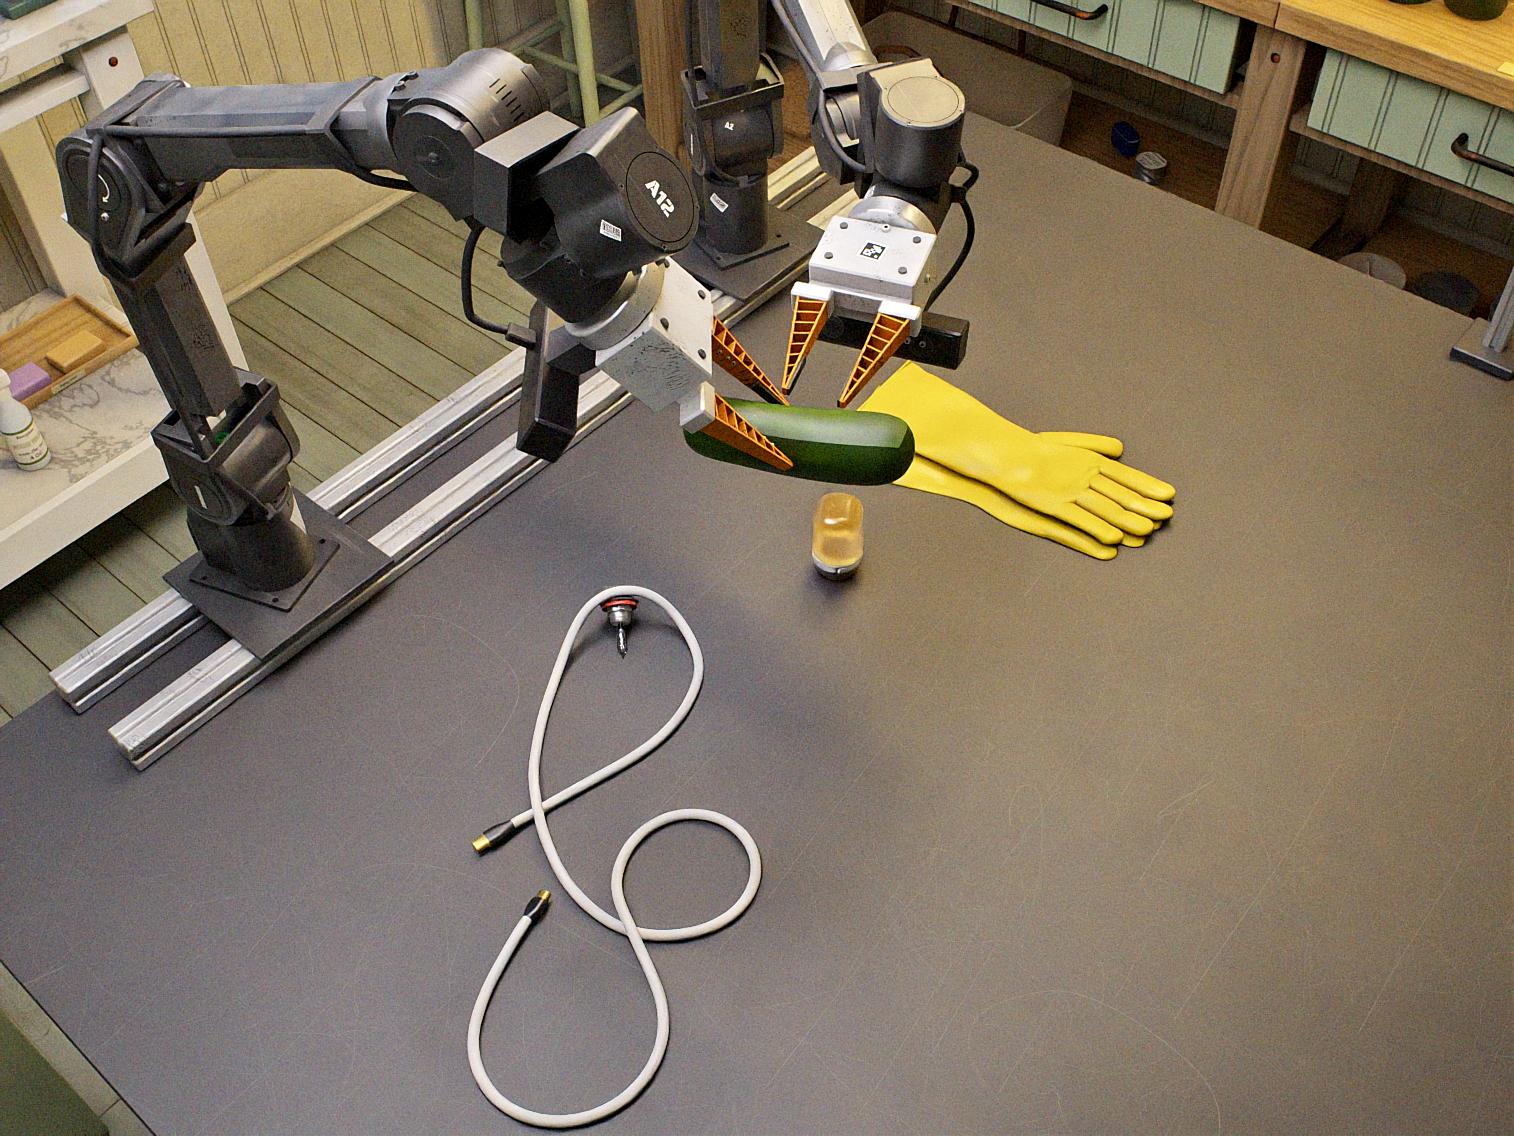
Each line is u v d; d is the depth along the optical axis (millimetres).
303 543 1225
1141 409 1404
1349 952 1032
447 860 1104
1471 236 2598
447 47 3031
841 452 933
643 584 1278
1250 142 2001
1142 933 1047
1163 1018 1005
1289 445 1366
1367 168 2543
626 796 1136
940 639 1228
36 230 2412
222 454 1100
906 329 1008
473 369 2730
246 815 1135
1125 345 1466
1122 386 1426
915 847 1099
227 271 2856
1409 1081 970
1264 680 1190
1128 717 1170
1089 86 2953
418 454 1373
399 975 1043
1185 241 1575
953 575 1274
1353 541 1286
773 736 1169
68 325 2459
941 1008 1015
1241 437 1375
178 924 1075
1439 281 2358
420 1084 990
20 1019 1907
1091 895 1068
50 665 2297
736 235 1496
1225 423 1388
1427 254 2548
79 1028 1023
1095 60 2919
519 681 1213
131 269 994
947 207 1078
